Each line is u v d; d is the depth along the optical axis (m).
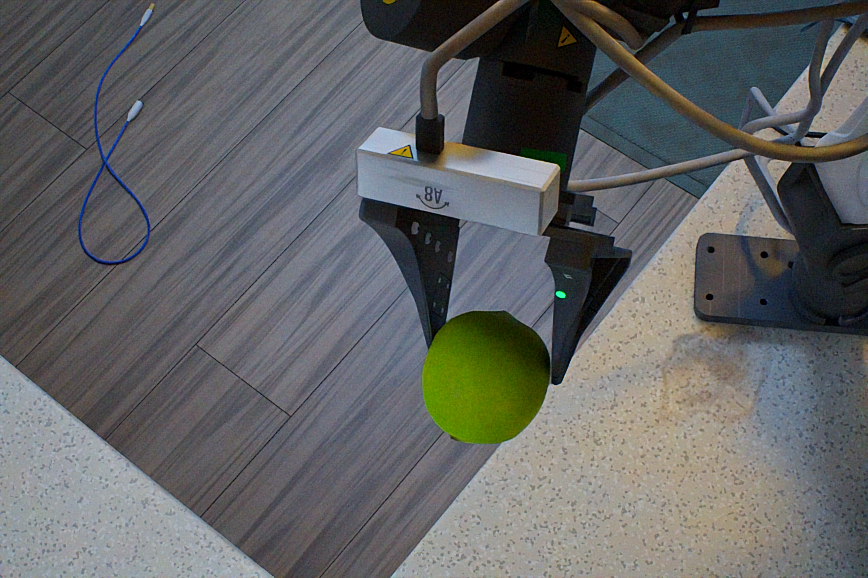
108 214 2.228
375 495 2.005
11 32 2.401
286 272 2.174
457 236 0.819
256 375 2.095
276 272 2.174
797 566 1.004
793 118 0.958
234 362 2.106
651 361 1.081
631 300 1.105
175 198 2.239
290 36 2.381
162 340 2.125
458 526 1.024
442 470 2.020
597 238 0.702
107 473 1.048
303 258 2.184
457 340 0.778
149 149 2.283
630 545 1.014
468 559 1.013
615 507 1.028
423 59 2.353
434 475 2.017
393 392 2.078
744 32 2.356
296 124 2.299
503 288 2.153
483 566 1.010
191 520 1.030
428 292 0.788
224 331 2.130
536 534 1.020
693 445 1.049
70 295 2.163
